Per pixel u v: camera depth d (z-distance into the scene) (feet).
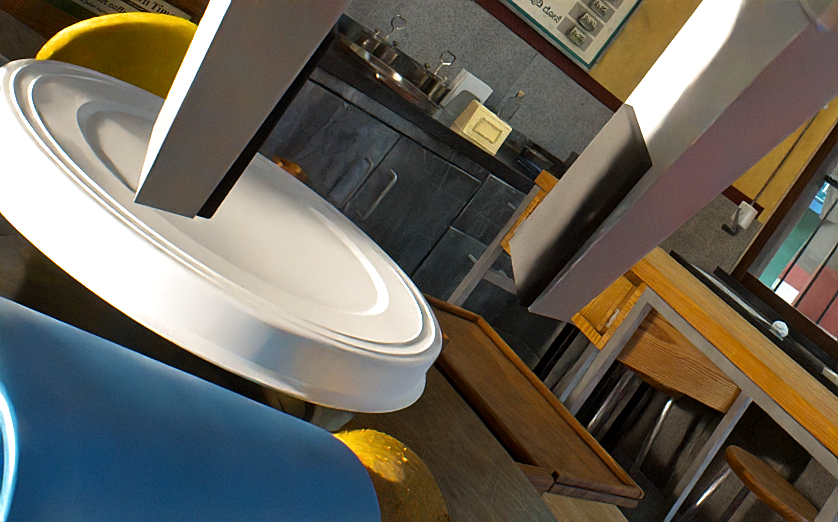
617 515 7.234
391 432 1.172
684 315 6.041
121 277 0.688
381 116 8.069
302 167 7.678
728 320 6.531
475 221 9.066
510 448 4.086
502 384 4.643
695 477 7.149
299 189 1.106
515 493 1.262
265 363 0.728
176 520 0.448
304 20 0.354
